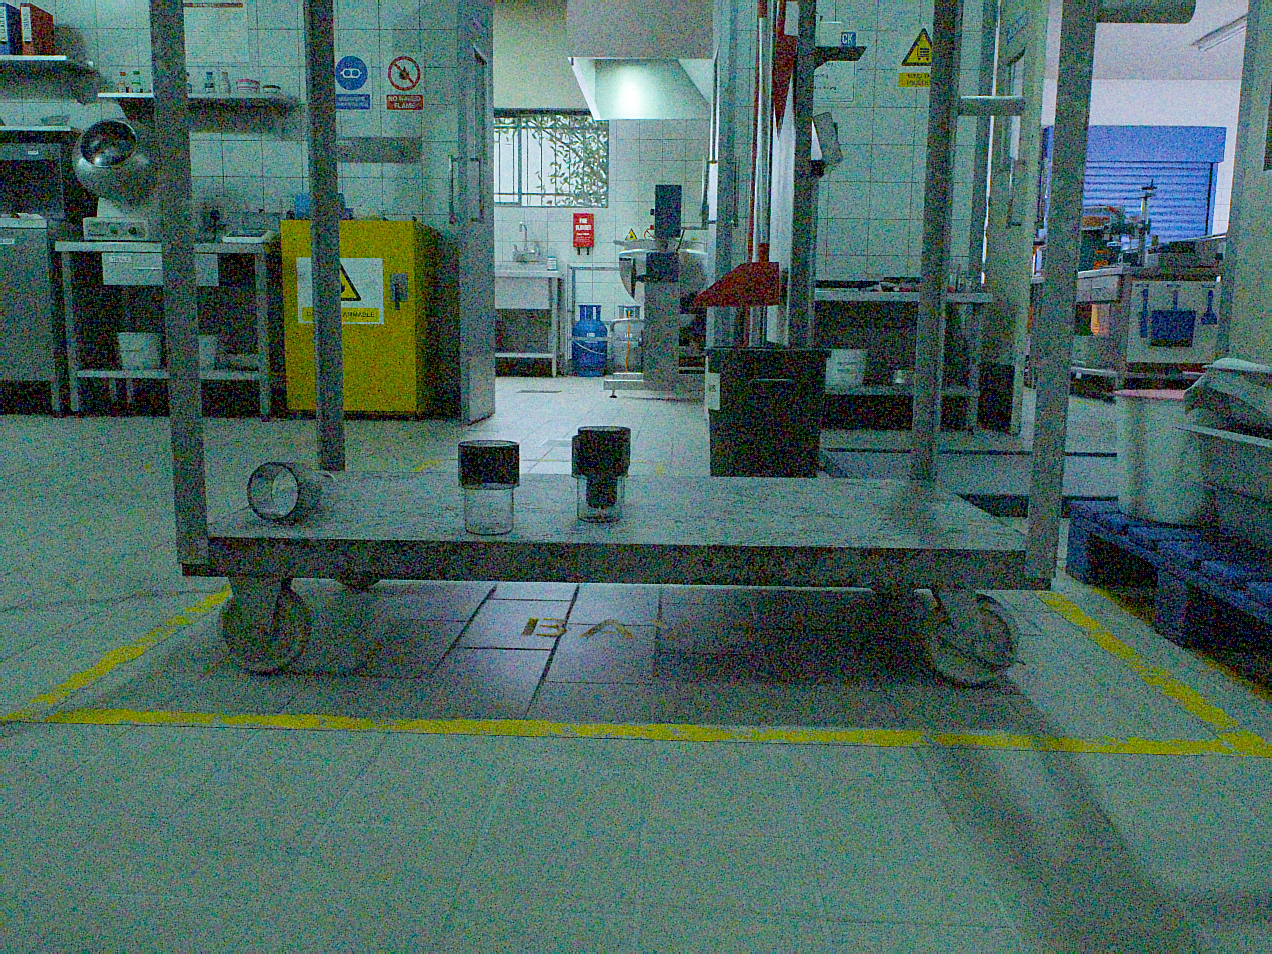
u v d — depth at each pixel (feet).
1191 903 2.966
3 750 3.894
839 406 17.713
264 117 17.414
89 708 4.314
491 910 2.892
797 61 8.716
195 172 17.588
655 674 4.847
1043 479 4.369
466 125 15.423
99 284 17.353
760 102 9.724
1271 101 16.185
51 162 17.373
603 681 4.729
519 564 4.468
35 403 18.267
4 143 16.436
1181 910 2.938
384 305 16.270
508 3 30.149
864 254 17.339
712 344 15.941
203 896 2.933
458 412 17.986
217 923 2.803
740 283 9.515
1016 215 15.566
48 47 17.047
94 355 17.245
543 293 29.379
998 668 4.679
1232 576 4.859
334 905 2.897
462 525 4.790
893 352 17.548
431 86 17.234
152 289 17.899
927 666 4.996
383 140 17.373
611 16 20.710
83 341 16.921
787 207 9.664
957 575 4.446
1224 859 3.214
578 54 20.838
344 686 4.618
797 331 8.964
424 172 17.437
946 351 17.272
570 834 3.316
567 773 3.762
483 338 16.858
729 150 17.176
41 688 4.545
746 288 9.519
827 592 6.351
